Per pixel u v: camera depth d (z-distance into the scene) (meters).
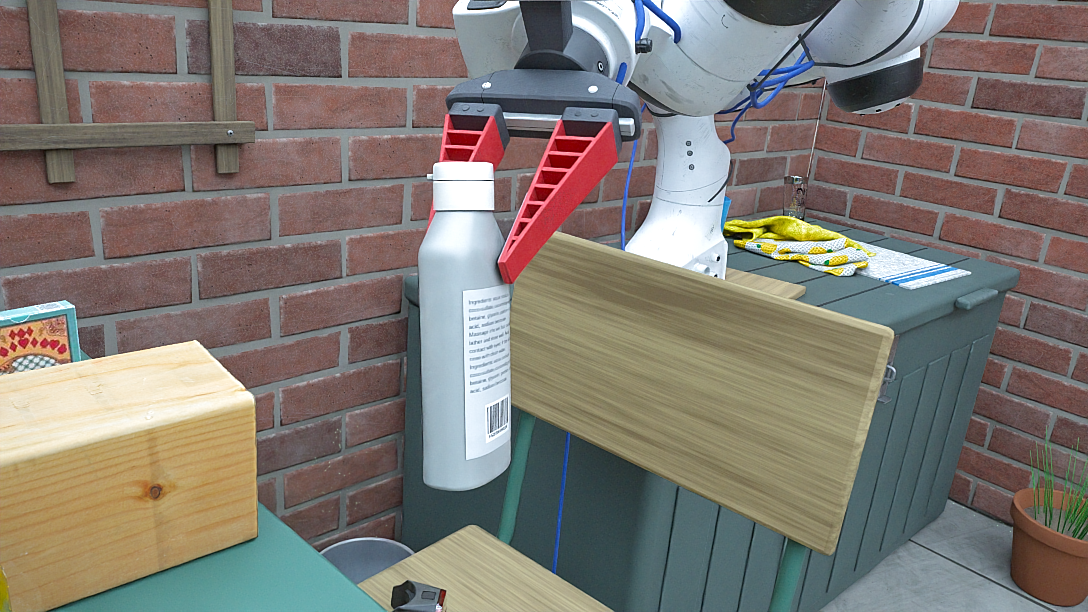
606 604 1.082
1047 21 1.665
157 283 1.070
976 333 1.645
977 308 1.603
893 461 1.526
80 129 0.935
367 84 1.192
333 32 1.130
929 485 1.724
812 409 0.675
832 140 2.046
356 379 1.333
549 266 0.844
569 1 0.512
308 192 1.179
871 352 0.640
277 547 0.444
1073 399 1.746
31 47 0.899
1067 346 1.740
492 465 0.449
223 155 1.064
